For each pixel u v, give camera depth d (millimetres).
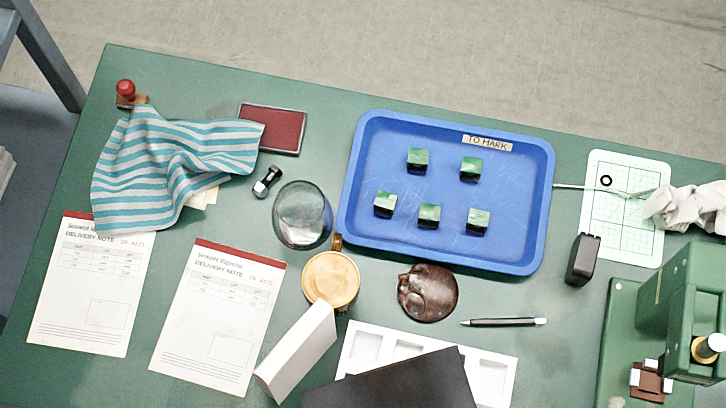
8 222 1734
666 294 1250
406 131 1517
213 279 1432
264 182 1473
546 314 1423
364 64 2427
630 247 1460
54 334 1398
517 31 2469
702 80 2426
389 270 1443
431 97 2396
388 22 2473
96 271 1433
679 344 1145
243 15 2473
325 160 1507
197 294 1423
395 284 1436
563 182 1500
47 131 1801
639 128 2374
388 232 1463
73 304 1415
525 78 2420
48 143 1792
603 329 1410
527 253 1446
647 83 2420
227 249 1449
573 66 2435
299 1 2491
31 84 2391
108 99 1540
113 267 1436
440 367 1360
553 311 1425
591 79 2422
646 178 1502
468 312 1422
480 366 1385
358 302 1425
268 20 2469
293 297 1426
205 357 1389
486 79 2417
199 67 1563
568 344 1407
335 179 1496
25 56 2419
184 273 1435
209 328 1405
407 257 1451
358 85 2405
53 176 1768
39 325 1402
